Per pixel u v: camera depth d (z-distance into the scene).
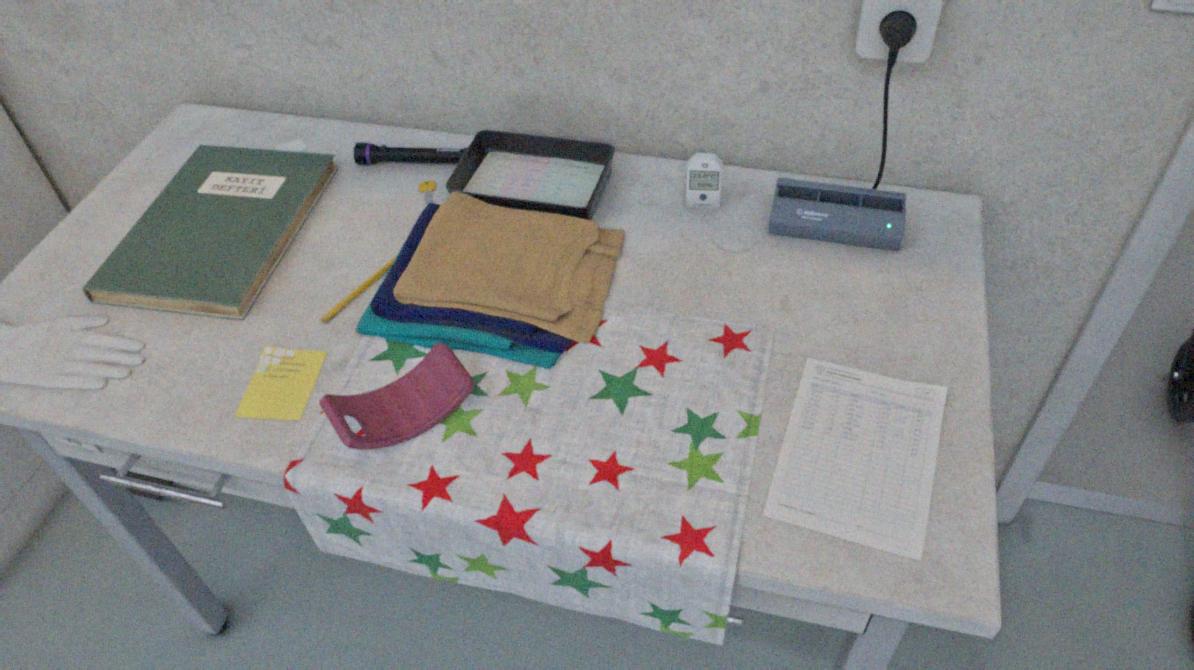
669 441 0.888
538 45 1.163
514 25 1.150
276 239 1.095
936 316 0.989
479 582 0.937
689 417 0.907
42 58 1.415
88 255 1.131
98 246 1.142
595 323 0.997
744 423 0.899
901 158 1.146
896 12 0.967
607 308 1.020
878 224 1.055
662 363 0.959
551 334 0.983
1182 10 0.917
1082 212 1.134
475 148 1.210
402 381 0.941
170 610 1.597
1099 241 1.159
